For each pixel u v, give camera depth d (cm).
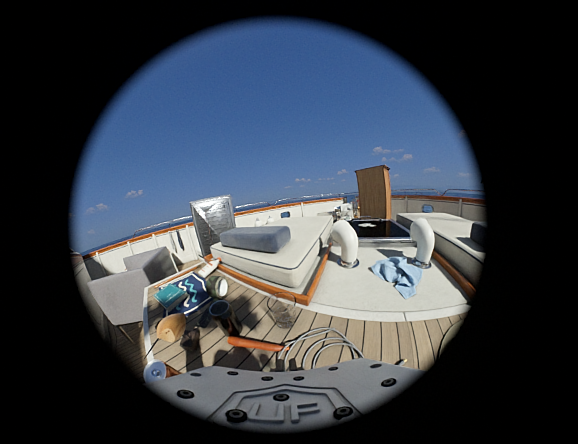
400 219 78.1
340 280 41.9
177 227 197.8
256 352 18.7
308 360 15.2
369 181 124.4
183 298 36.9
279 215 322.7
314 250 58.3
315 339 20.6
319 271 46.8
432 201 106.8
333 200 355.6
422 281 20.9
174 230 194.6
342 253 51.9
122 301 25.9
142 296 38.3
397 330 12.9
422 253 27.3
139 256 70.7
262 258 50.6
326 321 25.5
